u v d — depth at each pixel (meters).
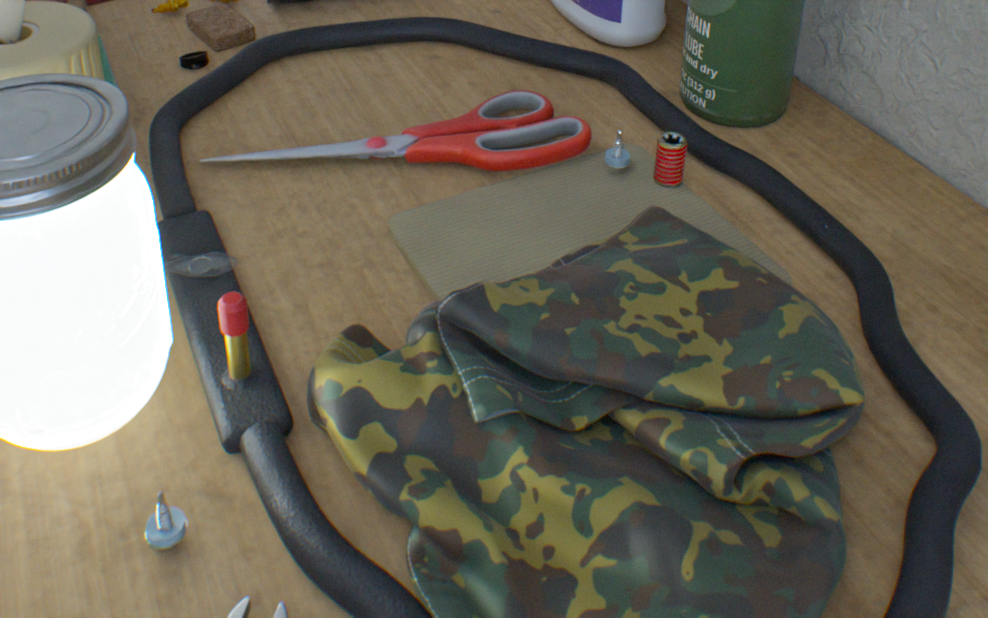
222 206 0.544
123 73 0.663
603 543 0.359
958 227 0.543
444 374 0.404
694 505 0.373
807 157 0.597
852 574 0.366
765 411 0.395
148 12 0.740
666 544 0.349
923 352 0.463
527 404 0.399
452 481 0.384
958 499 0.380
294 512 0.365
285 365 0.447
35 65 0.469
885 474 0.404
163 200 0.527
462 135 0.581
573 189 0.555
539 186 0.557
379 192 0.558
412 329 0.428
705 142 0.582
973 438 0.401
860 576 0.366
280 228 0.529
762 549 0.358
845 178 0.580
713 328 0.434
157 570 0.361
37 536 0.371
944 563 0.354
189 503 0.385
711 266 0.462
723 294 0.448
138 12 0.740
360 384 0.399
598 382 0.410
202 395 0.431
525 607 0.343
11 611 0.347
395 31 0.699
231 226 0.529
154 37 0.707
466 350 0.414
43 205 0.346
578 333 0.420
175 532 0.362
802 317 0.430
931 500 0.375
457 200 0.544
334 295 0.486
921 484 0.384
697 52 0.618
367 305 0.481
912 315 0.483
